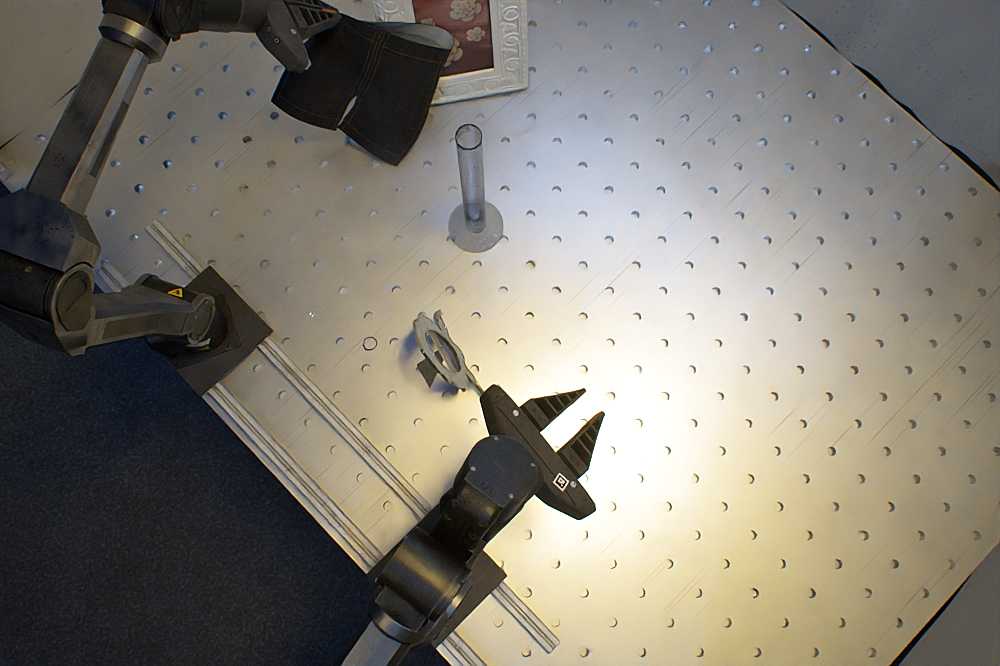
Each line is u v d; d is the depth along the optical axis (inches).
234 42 50.34
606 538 45.18
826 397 47.13
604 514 45.41
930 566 45.03
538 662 44.00
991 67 43.03
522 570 44.85
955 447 46.20
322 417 46.27
